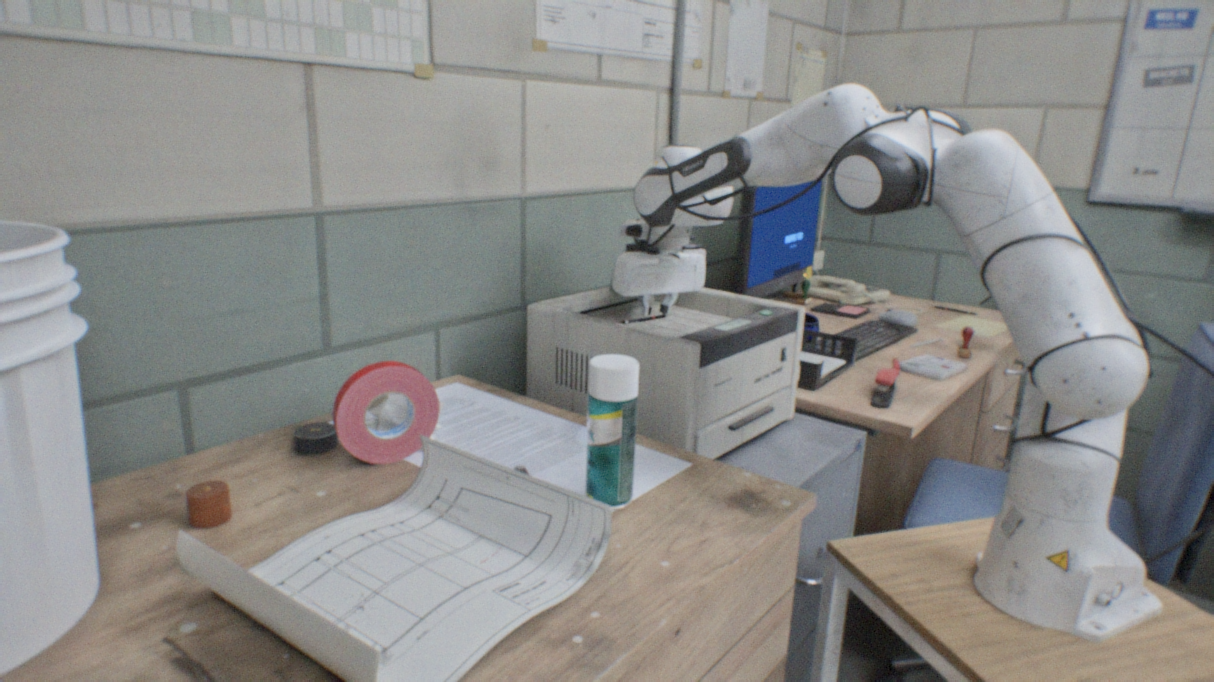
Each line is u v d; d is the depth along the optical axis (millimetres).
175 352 1046
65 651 685
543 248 1581
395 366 1037
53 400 670
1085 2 2122
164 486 987
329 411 1254
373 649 583
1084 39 2139
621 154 1723
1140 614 971
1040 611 953
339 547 839
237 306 1101
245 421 1143
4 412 621
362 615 739
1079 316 849
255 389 1146
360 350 1278
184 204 1018
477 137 1386
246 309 1112
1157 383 2183
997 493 1796
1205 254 2063
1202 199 2033
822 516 1364
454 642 698
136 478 1006
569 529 855
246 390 1135
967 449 2127
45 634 687
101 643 696
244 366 1128
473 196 1406
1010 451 2461
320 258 1189
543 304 1411
